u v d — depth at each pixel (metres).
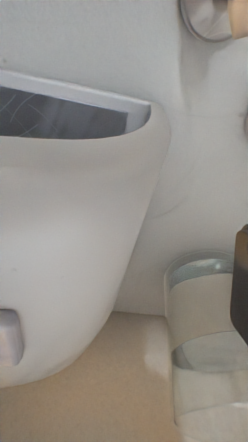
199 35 0.093
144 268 0.192
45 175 0.051
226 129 0.121
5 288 0.068
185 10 0.089
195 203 0.151
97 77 0.108
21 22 0.097
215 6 0.087
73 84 0.107
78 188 0.055
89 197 0.057
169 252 0.179
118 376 0.203
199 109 0.116
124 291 0.212
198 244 0.173
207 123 0.120
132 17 0.094
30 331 0.088
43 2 0.093
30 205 0.052
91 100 0.109
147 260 0.186
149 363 0.215
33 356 0.103
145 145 0.072
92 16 0.095
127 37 0.098
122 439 0.174
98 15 0.094
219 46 0.100
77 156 0.058
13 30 0.098
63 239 0.063
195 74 0.106
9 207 0.051
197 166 0.135
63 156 0.056
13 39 0.100
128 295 0.216
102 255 0.078
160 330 0.240
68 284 0.078
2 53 0.103
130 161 0.064
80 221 0.061
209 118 0.118
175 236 0.169
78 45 0.101
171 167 0.136
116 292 0.122
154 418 0.185
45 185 0.051
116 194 0.063
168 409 0.190
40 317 0.084
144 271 0.194
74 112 0.112
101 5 0.093
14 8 0.095
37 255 0.063
